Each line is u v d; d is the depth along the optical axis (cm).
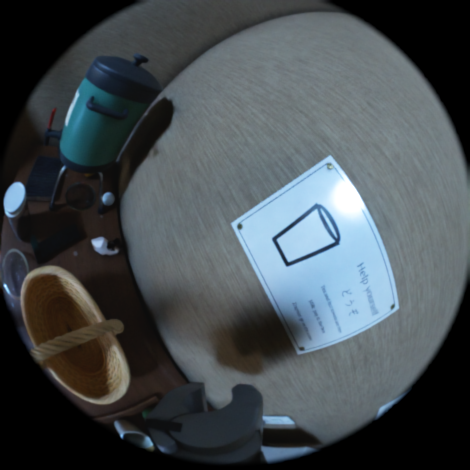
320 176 14.3
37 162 12.5
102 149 21.1
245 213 18.9
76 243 23.7
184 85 28.1
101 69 7.2
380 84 7.3
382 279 10.2
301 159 15.5
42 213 15.5
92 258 26.4
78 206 27.4
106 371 12.3
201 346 22.6
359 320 11.0
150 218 29.8
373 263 11.1
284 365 14.9
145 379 17.9
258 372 16.8
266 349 16.6
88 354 11.5
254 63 18.1
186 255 23.9
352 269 12.3
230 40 21.6
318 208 14.5
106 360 14.1
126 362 13.6
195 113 24.5
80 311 16.3
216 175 21.2
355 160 12.2
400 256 9.2
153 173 30.1
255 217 18.1
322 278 14.0
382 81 6.7
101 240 27.6
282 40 14.4
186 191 24.2
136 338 24.6
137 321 27.9
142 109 21.6
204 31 17.7
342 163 13.1
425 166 6.2
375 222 11.3
